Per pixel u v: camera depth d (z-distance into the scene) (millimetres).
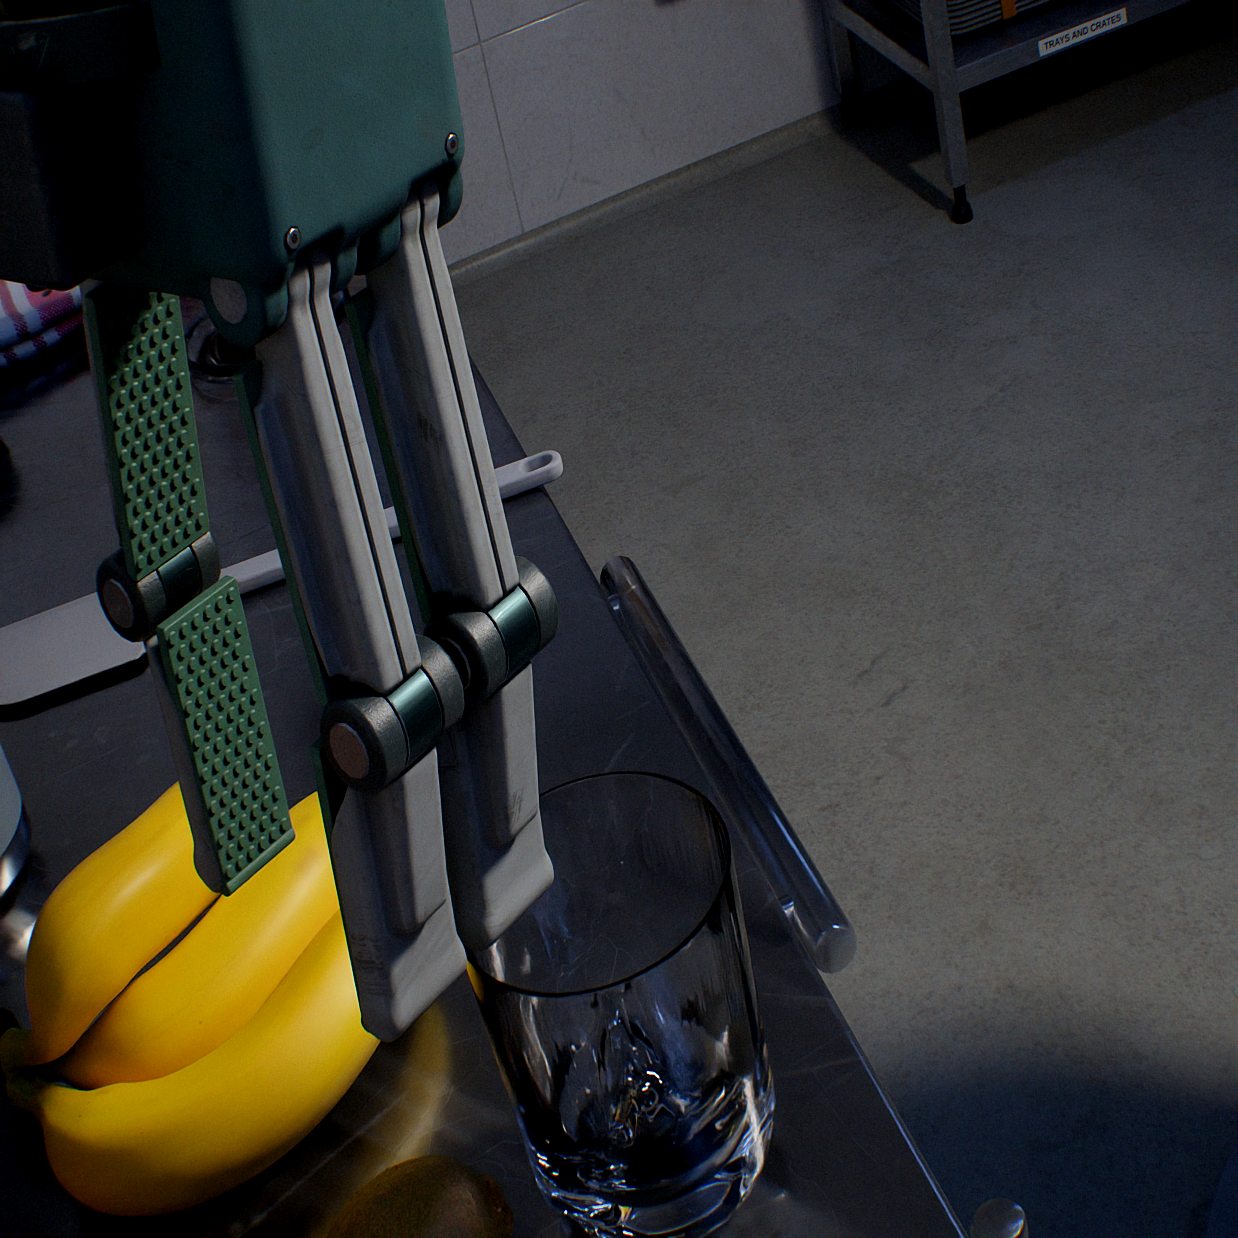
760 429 2678
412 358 445
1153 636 2168
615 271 3121
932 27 2828
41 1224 640
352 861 461
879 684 2226
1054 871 1946
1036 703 2136
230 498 965
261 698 538
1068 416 2524
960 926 1924
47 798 818
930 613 2297
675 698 945
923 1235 556
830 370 2746
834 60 3256
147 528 506
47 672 879
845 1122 594
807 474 2571
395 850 459
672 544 2528
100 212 410
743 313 2923
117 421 488
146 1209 617
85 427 1062
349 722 439
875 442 2587
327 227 409
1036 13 2950
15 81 401
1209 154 2950
